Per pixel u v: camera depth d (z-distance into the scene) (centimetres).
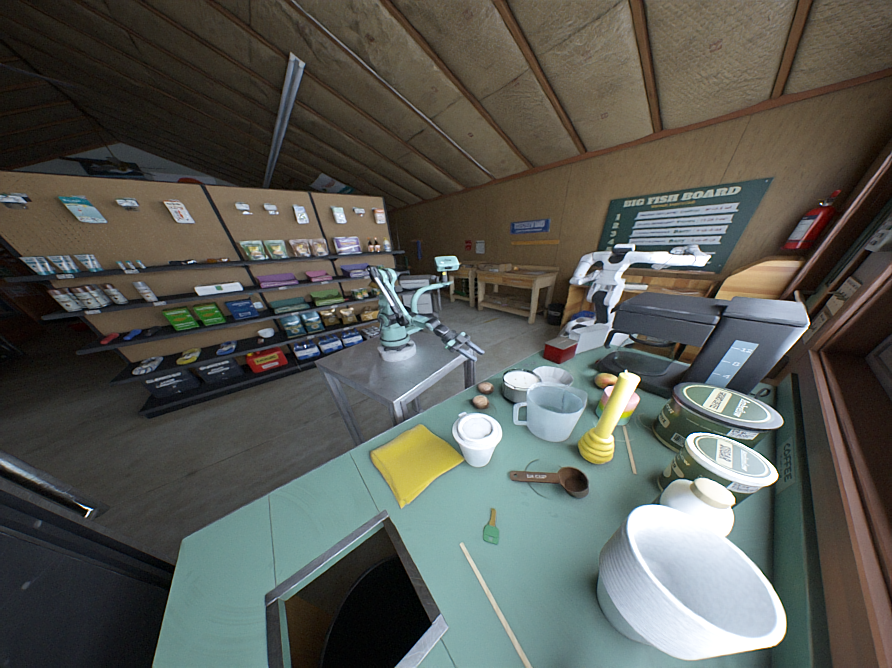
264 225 195.5
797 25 116.3
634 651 25.4
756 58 131.2
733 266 191.3
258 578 32.5
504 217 334.7
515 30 145.7
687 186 193.4
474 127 233.9
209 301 193.0
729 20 119.2
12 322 338.6
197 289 168.1
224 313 201.7
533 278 285.2
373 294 257.4
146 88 299.1
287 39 187.2
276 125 303.8
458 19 145.7
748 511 37.4
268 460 132.3
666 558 24.2
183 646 27.2
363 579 52.0
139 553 41.8
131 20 204.2
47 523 33.2
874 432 36.7
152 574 42.0
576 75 161.8
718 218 185.9
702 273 198.1
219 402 185.5
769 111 154.0
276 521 39.2
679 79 150.2
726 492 26.8
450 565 32.8
